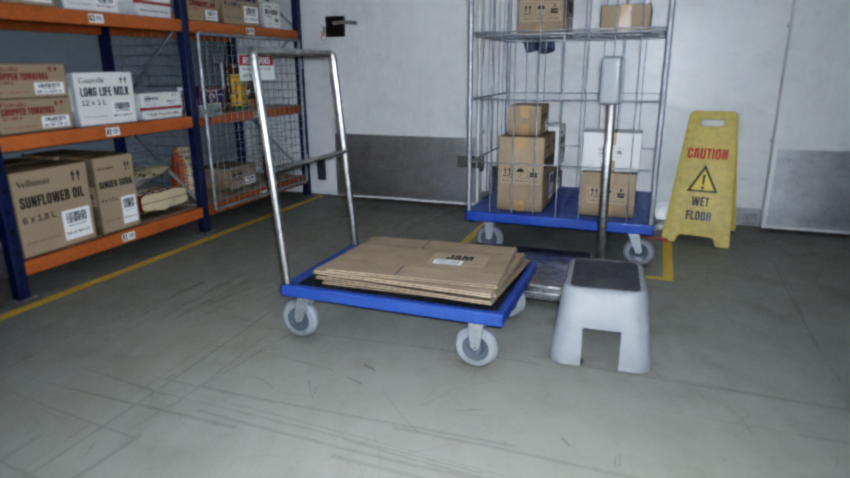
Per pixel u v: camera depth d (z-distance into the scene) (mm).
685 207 2847
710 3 2952
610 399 1517
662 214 3292
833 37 2732
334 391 1567
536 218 2573
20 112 2163
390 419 1440
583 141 2431
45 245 2301
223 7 3110
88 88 2416
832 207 2908
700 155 2819
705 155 2808
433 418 1442
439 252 1924
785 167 2936
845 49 2727
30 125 2203
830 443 1331
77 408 1498
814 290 2237
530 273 1895
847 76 2751
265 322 1999
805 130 2866
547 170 2678
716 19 2961
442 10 3364
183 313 2080
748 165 3079
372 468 1264
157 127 2732
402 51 3511
